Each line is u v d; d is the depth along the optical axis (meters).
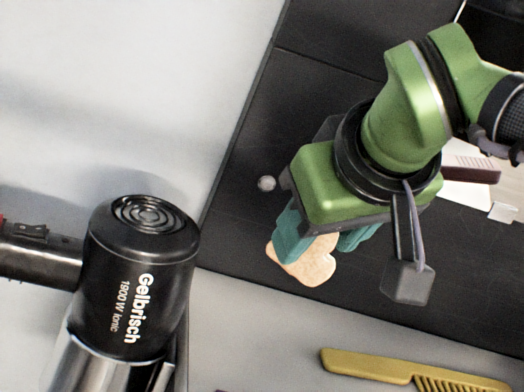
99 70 0.834
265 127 0.839
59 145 0.865
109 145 0.868
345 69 0.819
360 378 0.840
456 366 0.917
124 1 0.807
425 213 0.889
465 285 0.930
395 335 0.924
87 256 0.747
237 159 0.851
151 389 0.809
